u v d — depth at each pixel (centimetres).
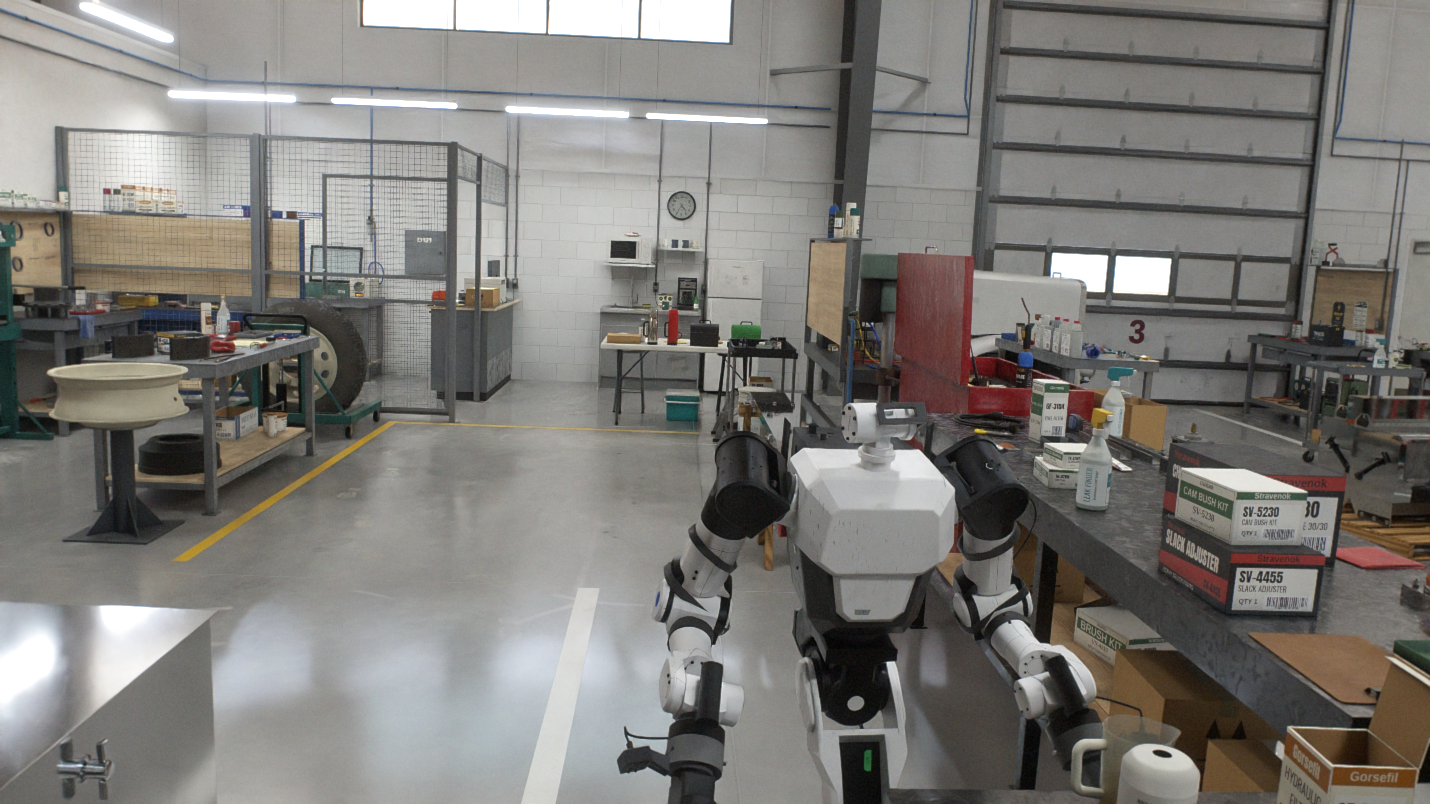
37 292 795.1
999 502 179.2
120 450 551.1
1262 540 216.2
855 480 173.0
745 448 179.1
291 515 611.1
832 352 779.8
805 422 616.6
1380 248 1251.0
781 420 620.0
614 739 354.7
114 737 160.7
